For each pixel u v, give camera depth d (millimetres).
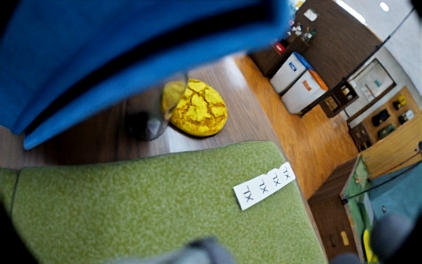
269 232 124
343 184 1089
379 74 3427
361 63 1373
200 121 160
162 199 102
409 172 812
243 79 279
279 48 2043
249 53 2545
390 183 1000
